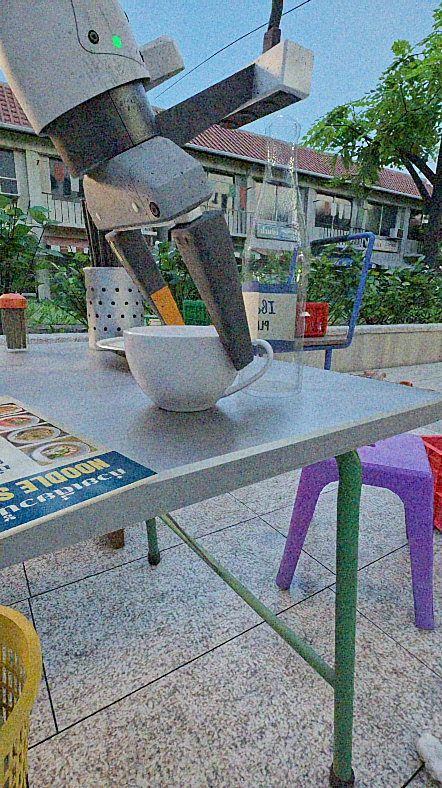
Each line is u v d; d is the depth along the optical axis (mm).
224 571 641
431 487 716
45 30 184
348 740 465
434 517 1080
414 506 727
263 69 252
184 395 281
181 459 213
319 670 479
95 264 598
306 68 246
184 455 218
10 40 189
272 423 276
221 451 225
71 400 327
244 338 263
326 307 1950
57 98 199
